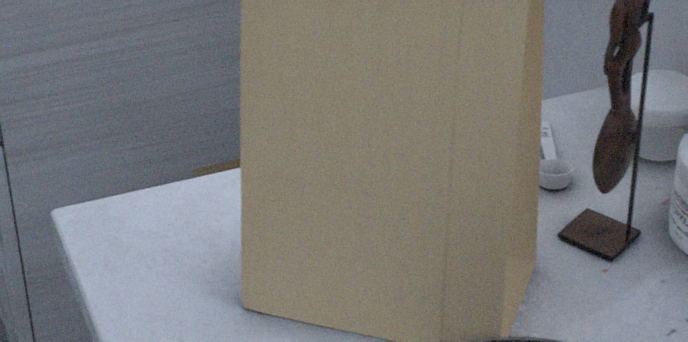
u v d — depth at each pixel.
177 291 1.153
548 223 1.210
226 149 2.063
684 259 1.174
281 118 1.055
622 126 1.125
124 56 1.938
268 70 1.043
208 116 2.027
